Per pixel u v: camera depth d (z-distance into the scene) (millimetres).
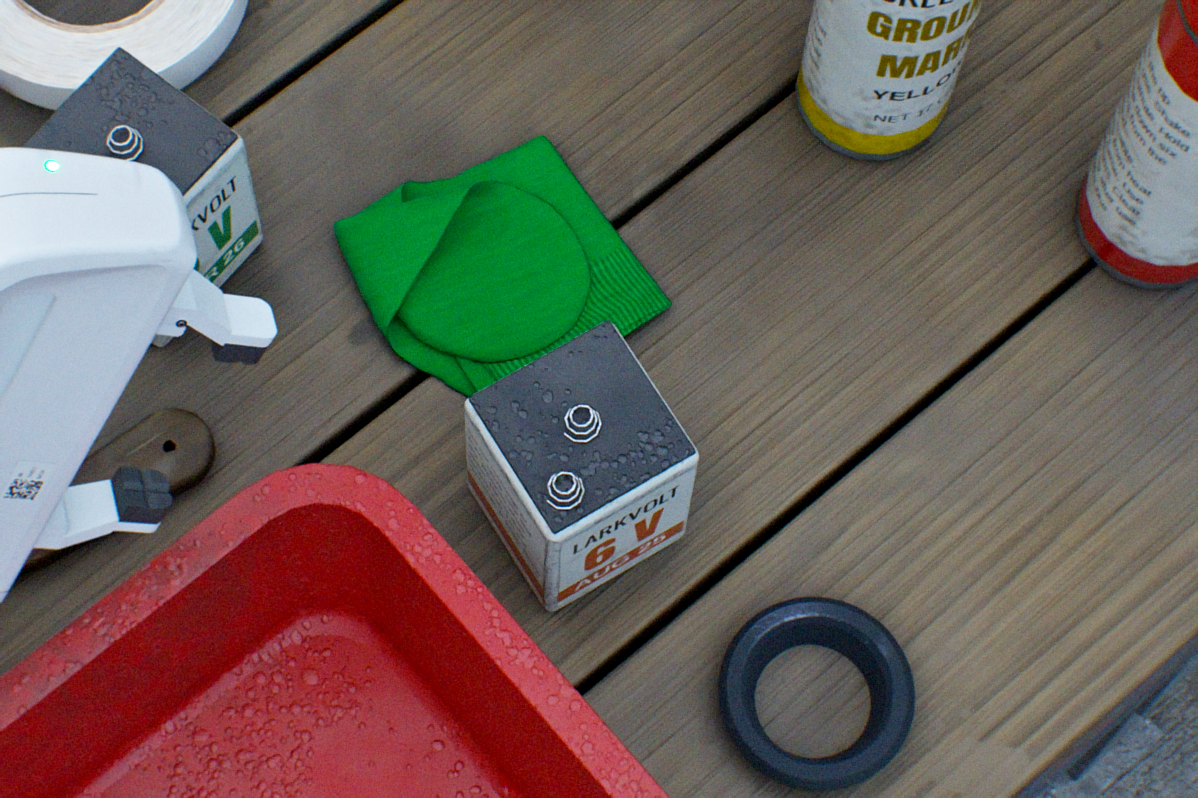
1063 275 1162
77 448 922
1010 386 1141
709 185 1174
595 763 985
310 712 1077
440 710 1076
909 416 1153
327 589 1077
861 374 1142
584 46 1198
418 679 1079
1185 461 1130
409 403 1133
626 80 1192
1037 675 1094
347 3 1204
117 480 980
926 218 1170
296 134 1179
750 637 1079
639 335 1146
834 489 1122
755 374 1141
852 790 1074
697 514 1117
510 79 1191
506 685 1004
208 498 1115
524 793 1060
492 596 1009
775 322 1150
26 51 1164
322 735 1073
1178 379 1144
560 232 1154
